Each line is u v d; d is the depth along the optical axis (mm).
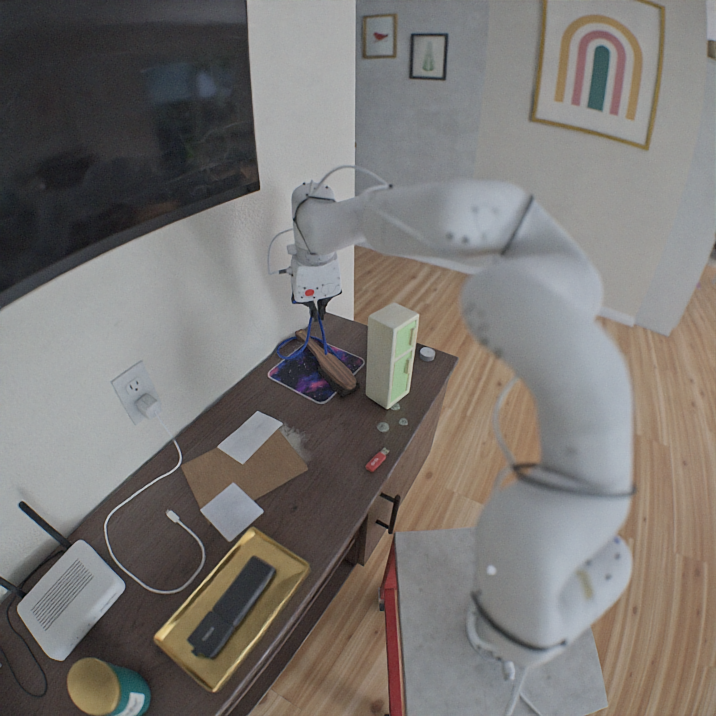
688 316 2195
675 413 1446
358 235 558
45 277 351
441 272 2537
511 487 277
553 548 223
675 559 900
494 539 256
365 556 845
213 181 523
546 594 221
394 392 778
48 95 263
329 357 867
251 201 698
